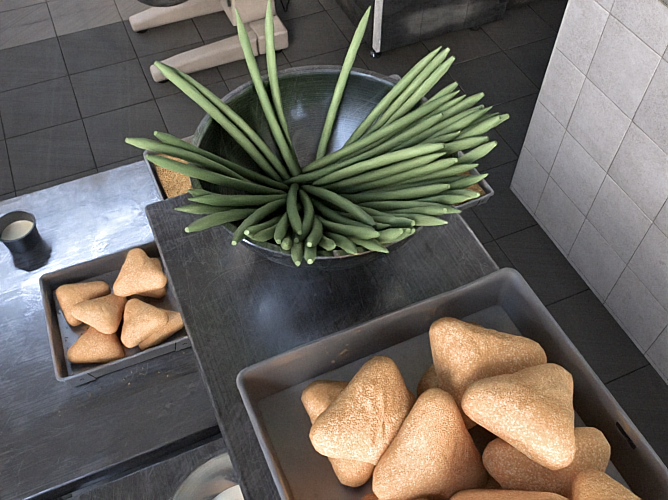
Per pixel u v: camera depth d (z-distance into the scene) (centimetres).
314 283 61.6
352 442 46.5
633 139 176.3
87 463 98.2
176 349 108.5
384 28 266.6
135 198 129.7
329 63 287.7
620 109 177.4
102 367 103.2
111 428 101.5
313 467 51.1
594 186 197.8
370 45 277.3
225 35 300.1
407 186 57.5
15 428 101.5
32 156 253.9
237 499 93.9
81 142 258.5
